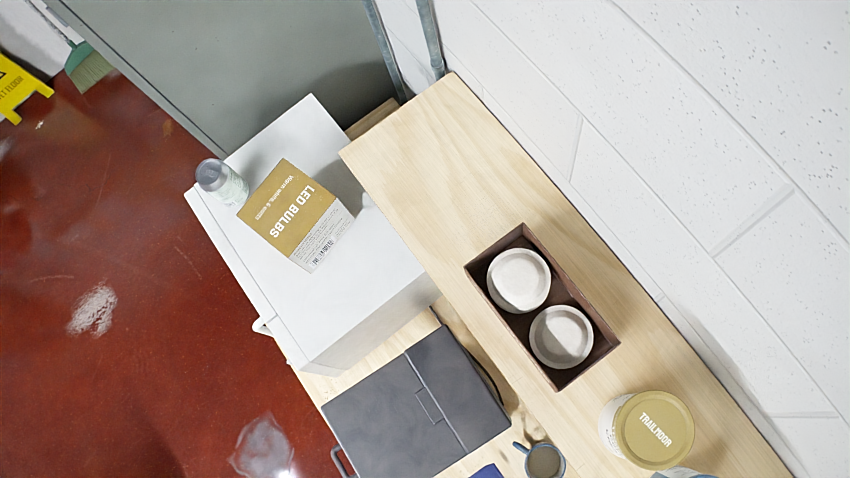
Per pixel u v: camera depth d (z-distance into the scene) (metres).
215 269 2.438
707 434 0.758
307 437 2.190
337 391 1.322
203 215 1.200
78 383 2.392
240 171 1.212
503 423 0.932
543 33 0.589
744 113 0.386
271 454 2.191
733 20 0.337
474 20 0.736
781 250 0.449
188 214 2.531
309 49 1.237
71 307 2.499
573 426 0.790
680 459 0.609
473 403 0.948
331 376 1.273
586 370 0.751
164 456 2.249
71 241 2.594
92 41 0.890
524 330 0.832
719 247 0.546
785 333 0.526
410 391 0.978
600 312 0.827
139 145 2.678
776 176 0.397
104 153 2.700
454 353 0.974
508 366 0.826
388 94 1.565
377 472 0.949
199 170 1.091
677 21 0.387
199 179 1.085
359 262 1.118
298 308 1.111
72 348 2.443
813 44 0.290
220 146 1.312
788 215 0.412
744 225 0.479
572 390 0.803
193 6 0.964
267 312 1.120
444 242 0.890
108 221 2.590
